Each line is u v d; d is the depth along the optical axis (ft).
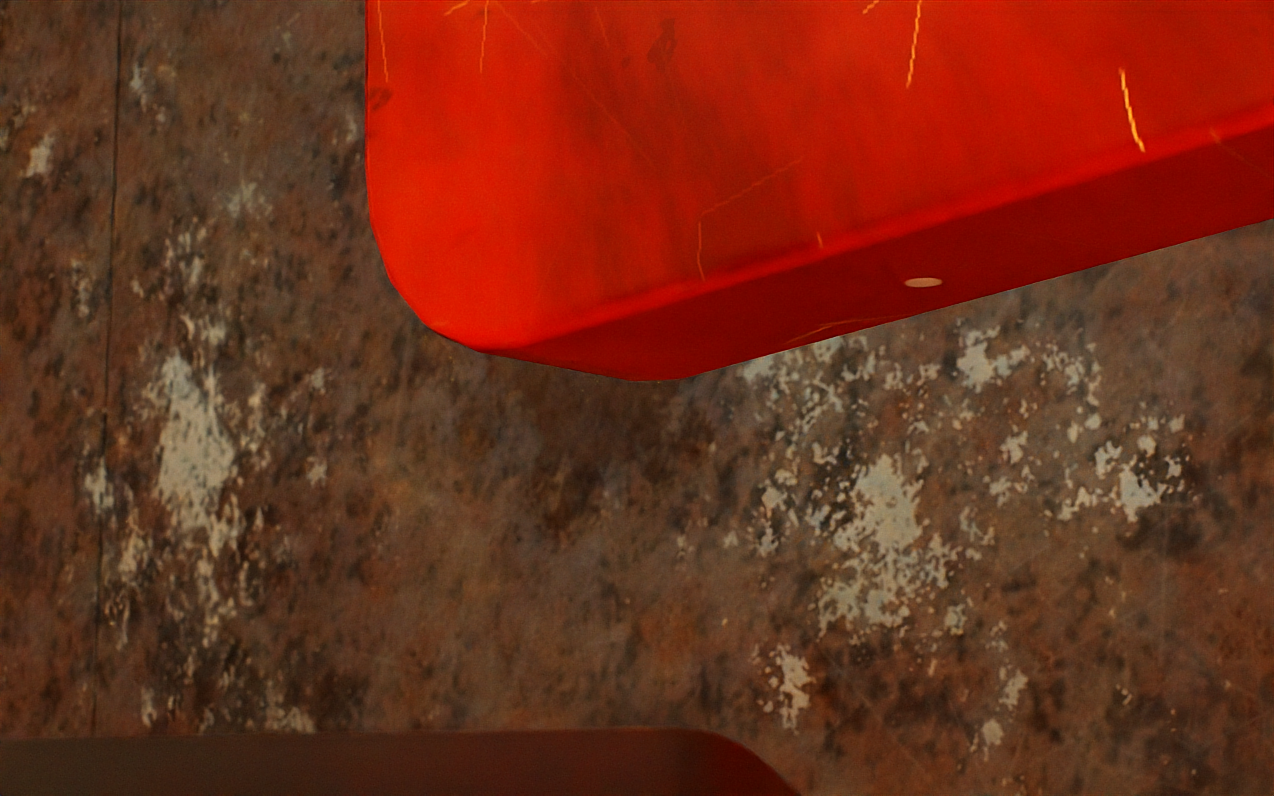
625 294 1.343
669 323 1.362
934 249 1.263
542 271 1.381
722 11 1.322
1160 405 5.641
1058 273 1.299
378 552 7.145
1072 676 5.700
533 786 0.443
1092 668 5.670
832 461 6.189
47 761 0.458
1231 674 5.456
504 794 0.440
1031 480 5.828
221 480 7.603
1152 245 1.263
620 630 6.551
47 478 8.136
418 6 1.467
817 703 6.132
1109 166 1.171
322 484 7.323
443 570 6.976
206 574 7.595
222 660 7.505
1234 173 1.176
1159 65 1.154
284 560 7.386
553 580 6.717
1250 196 1.203
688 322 1.361
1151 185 1.188
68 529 8.038
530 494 6.805
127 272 8.003
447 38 1.449
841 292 1.321
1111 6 1.174
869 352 6.158
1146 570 5.614
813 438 6.234
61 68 8.348
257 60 7.727
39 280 8.287
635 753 0.457
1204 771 5.469
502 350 1.409
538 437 6.812
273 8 7.709
